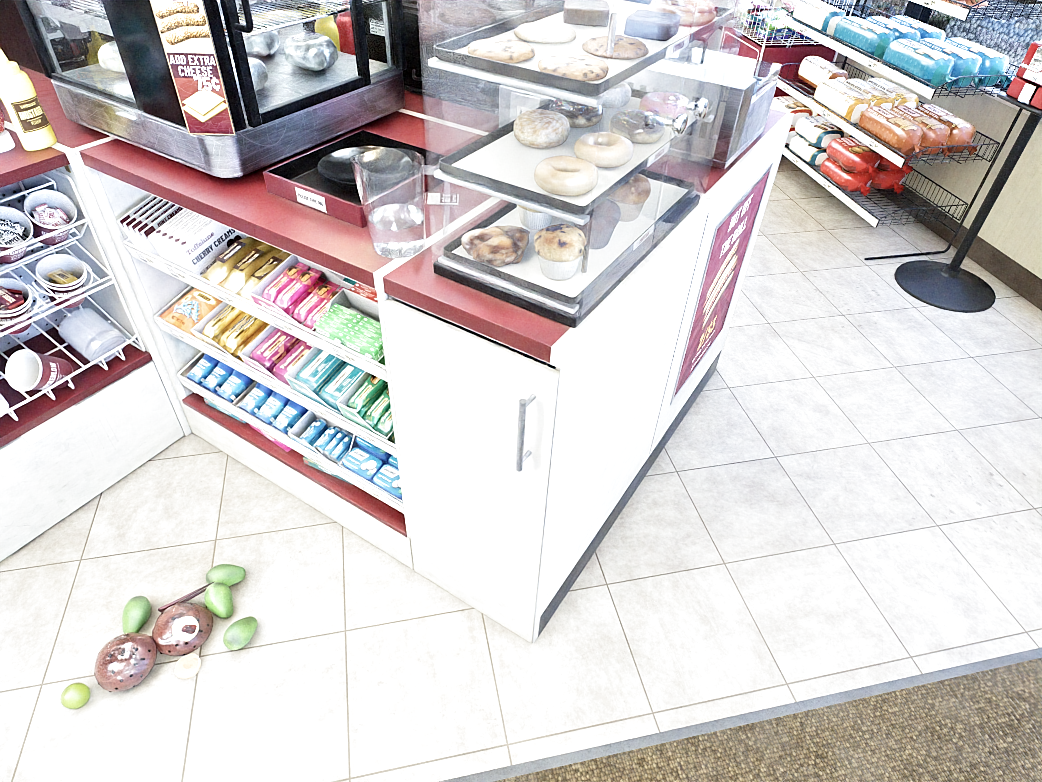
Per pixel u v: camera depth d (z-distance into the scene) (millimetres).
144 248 1541
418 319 1102
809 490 1910
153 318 1718
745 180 1553
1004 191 2748
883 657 1540
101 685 1404
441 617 1577
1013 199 2714
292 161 1322
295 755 1342
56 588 1599
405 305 1126
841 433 2089
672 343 1562
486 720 1405
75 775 1301
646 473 1929
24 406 1603
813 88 3319
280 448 1767
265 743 1357
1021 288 2722
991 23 3166
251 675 1459
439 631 1550
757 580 1682
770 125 1674
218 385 1792
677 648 1539
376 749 1355
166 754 1335
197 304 1695
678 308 1476
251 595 1603
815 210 3245
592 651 1527
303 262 1451
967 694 1475
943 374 2327
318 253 1154
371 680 1460
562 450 1148
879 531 1809
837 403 2194
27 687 1424
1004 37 3228
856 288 2727
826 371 2317
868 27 2770
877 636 1579
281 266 1420
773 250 2937
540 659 1508
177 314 1684
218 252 1513
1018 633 1597
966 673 1511
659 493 1883
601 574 1679
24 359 1585
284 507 1801
